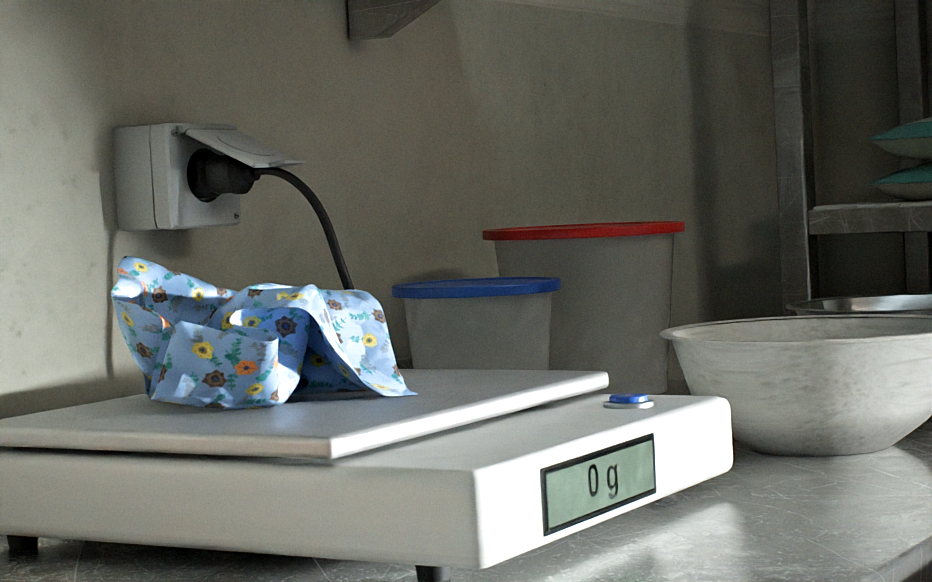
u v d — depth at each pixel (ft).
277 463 2.944
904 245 8.260
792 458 3.930
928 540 3.004
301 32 5.025
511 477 2.818
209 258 4.663
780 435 3.893
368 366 3.482
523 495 2.848
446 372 3.820
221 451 2.977
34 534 3.202
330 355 3.409
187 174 4.354
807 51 6.920
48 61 4.177
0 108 4.045
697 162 7.332
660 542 3.078
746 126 7.785
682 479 3.365
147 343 3.372
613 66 6.692
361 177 5.265
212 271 4.673
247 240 4.800
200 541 3.013
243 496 2.959
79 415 3.334
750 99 7.830
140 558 3.146
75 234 4.243
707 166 7.418
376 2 5.155
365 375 3.459
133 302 3.439
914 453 3.922
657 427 3.281
